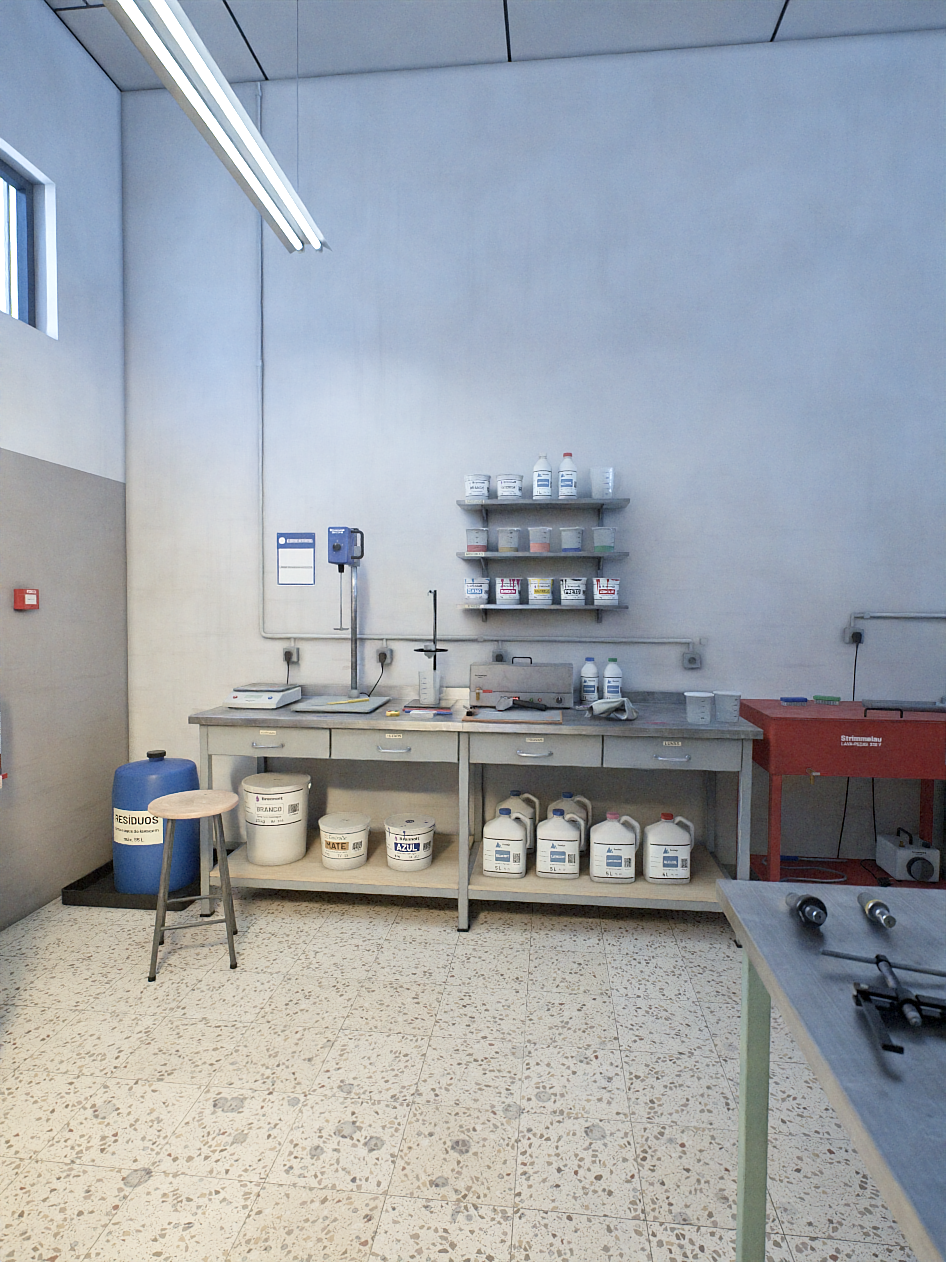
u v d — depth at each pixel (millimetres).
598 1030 2253
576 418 3445
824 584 3349
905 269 3258
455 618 3547
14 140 2925
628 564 3444
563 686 3222
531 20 3174
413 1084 1994
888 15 3133
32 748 3063
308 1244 1495
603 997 2442
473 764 3565
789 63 3278
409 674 3584
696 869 3109
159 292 3651
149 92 3616
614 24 3193
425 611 3562
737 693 2929
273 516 3630
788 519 3355
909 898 1164
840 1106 705
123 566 3699
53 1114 1869
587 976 2579
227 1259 1460
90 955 2708
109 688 3593
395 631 3583
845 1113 693
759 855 3343
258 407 3597
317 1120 1853
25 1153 1736
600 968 2636
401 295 3515
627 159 3373
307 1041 2186
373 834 3550
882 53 3234
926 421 3273
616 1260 1463
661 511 3418
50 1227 1532
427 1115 1874
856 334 3291
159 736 3743
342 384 3565
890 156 3246
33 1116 1861
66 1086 1977
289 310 3580
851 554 3331
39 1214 1564
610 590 3283
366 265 3529
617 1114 1882
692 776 3450
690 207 3350
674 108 3341
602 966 2651
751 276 3332
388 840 3093
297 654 3615
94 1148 1754
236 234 3595
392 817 3208
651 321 3389
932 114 3220
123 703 3712
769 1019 1174
